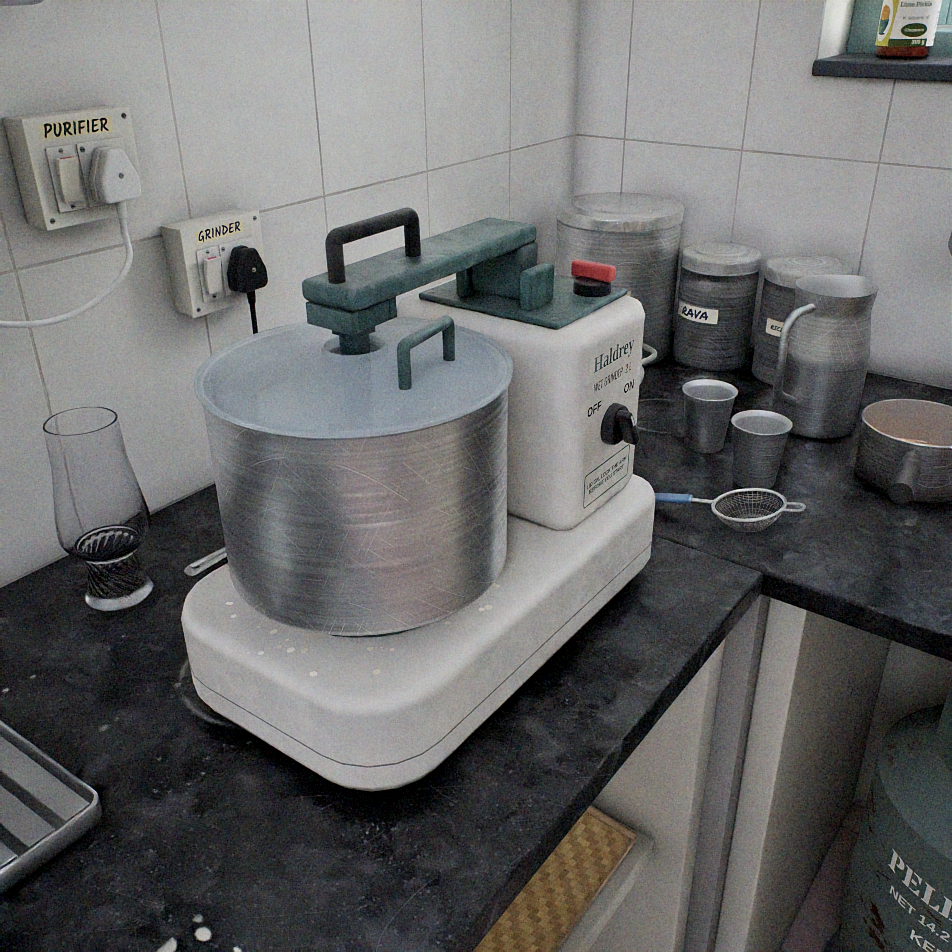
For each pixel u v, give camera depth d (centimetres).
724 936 126.3
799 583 95.3
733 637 102.6
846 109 132.4
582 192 161.7
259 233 105.5
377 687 66.7
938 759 113.0
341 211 119.3
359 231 65.4
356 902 63.0
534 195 153.3
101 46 88.7
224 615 74.3
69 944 60.6
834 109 133.3
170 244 99.1
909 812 112.2
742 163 143.7
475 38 131.1
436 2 123.0
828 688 123.3
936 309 135.5
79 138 86.0
